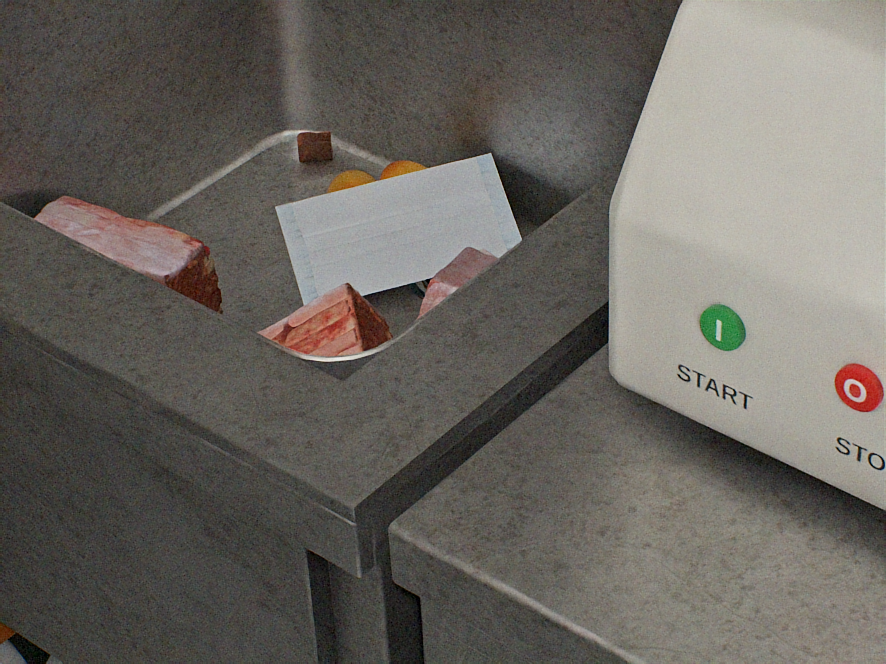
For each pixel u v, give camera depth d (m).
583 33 1.624
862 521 1.074
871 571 1.047
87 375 1.209
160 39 1.732
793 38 1.023
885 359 1.004
